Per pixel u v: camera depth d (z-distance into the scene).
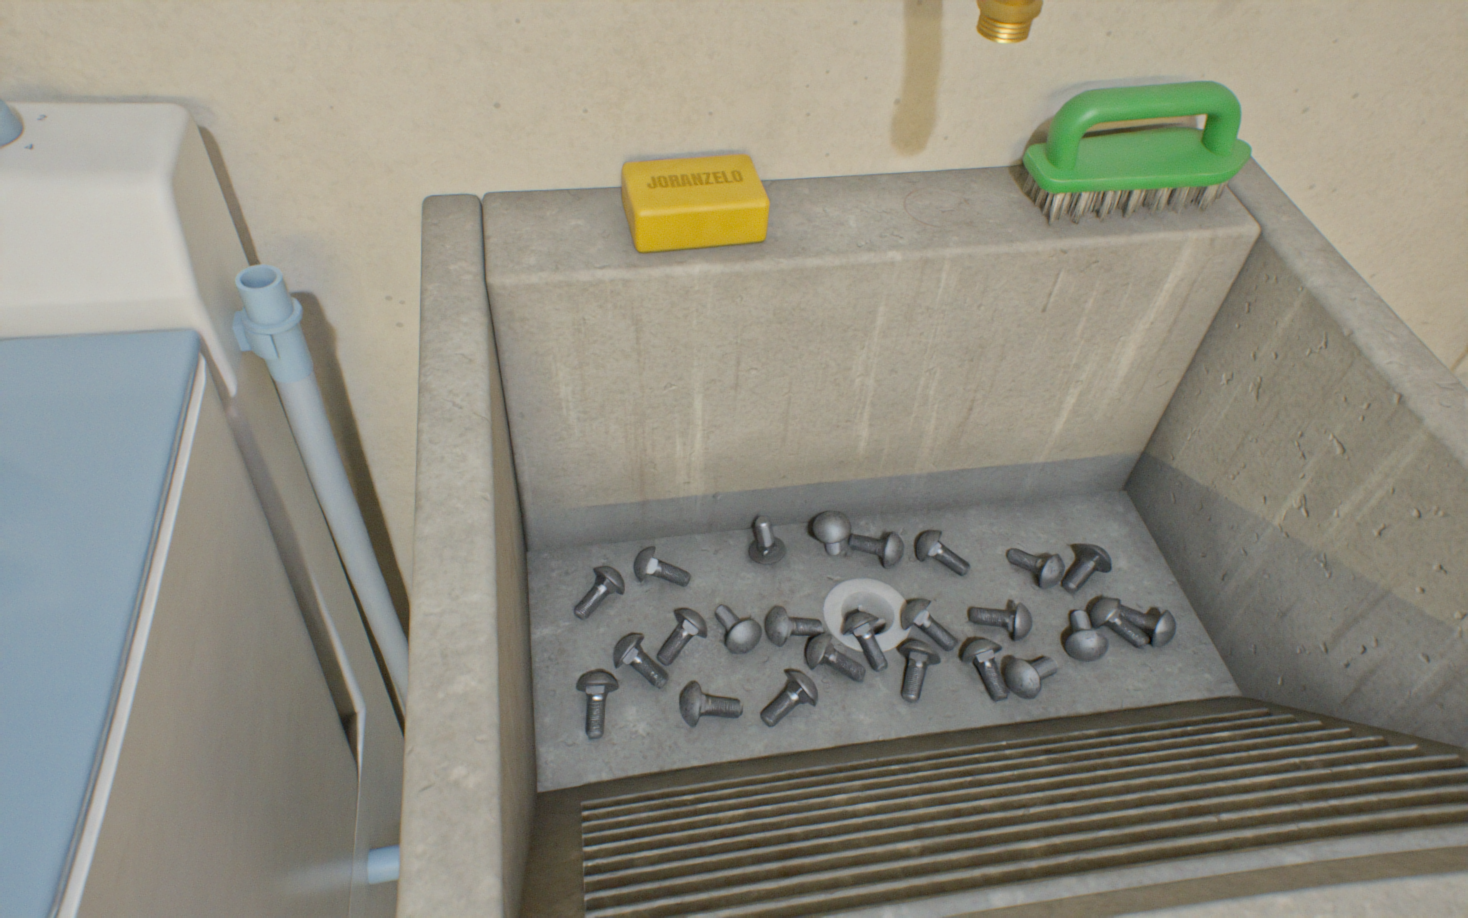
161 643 0.501
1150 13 0.726
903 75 0.725
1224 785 0.581
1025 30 0.515
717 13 0.670
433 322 0.637
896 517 0.931
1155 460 0.917
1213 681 0.839
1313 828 0.502
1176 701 0.824
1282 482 0.762
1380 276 0.964
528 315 0.693
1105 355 0.825
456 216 0.709
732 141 0.739
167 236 0.579
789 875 0.512
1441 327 1.033
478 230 0.704
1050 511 0.946
